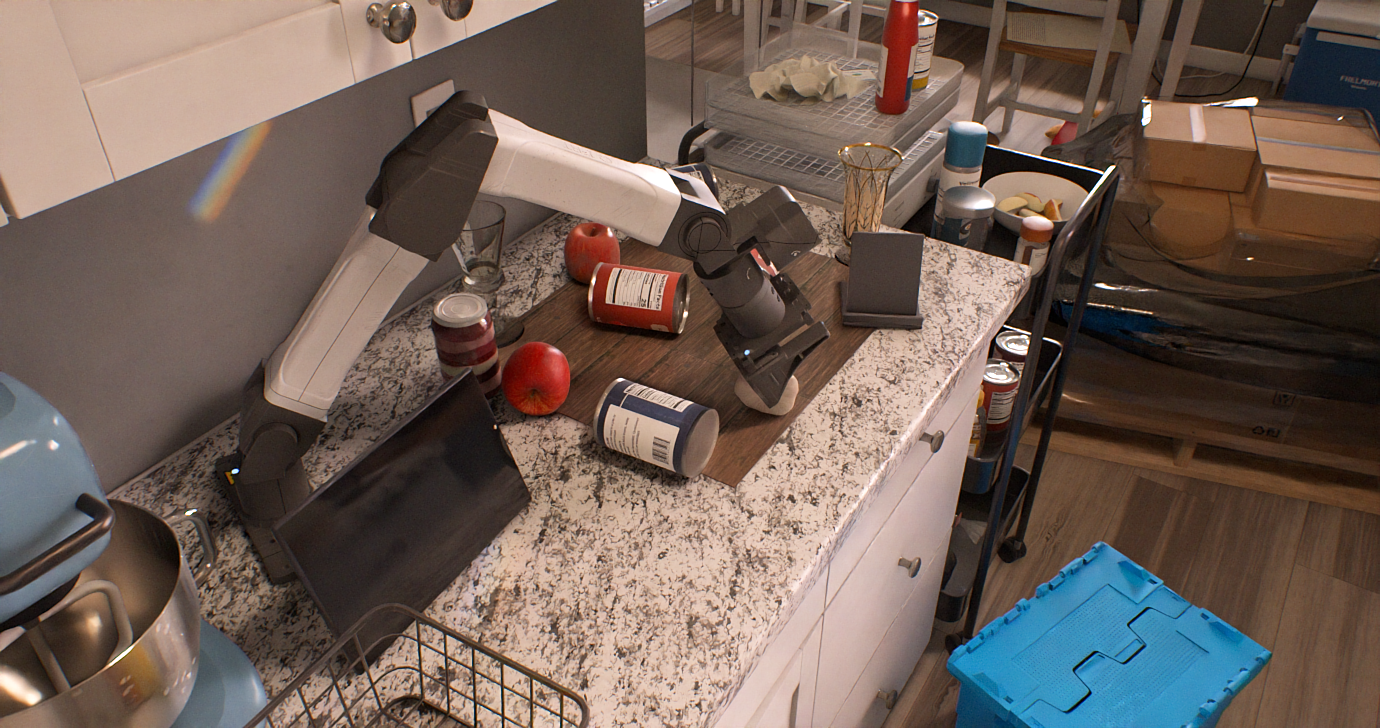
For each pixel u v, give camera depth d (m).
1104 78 4.525
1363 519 2.414
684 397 1.238
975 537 2.163
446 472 0.992
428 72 1.284
